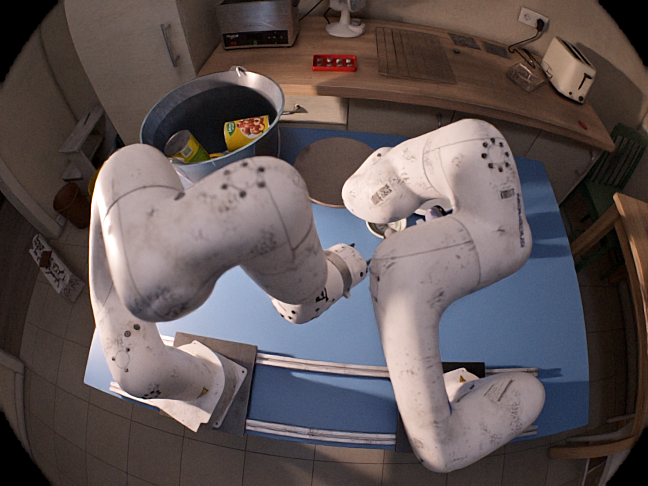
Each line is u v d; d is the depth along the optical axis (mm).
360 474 1116
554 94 929
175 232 184
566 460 1038
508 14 972
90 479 962
